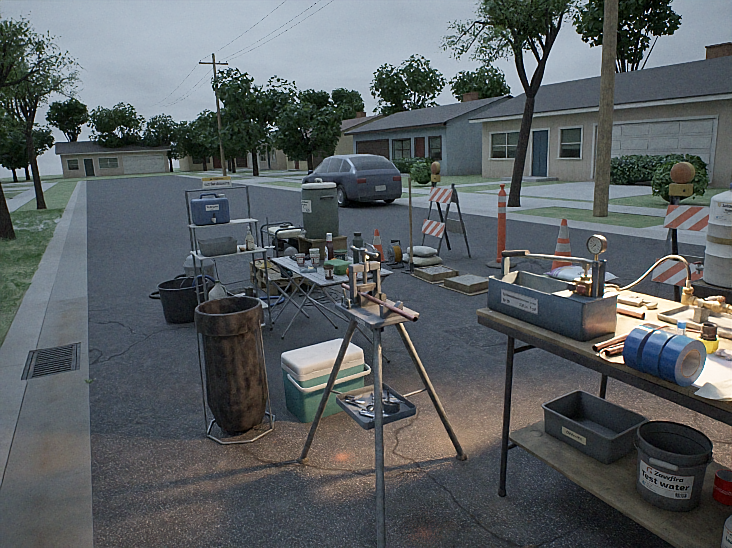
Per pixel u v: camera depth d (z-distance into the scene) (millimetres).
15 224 13953
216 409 2833
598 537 2034
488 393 3290
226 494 2400
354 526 2162
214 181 4532
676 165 4366
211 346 2746
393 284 6066
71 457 2746
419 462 2592
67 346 4462
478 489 2365
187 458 2703
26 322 5129
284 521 2207
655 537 2016
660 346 1438
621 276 5998
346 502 2315
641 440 1817
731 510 1764
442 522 2163
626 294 2333
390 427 2934
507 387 2169
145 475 2566
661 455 1751
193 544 2090
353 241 3863
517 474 2460
